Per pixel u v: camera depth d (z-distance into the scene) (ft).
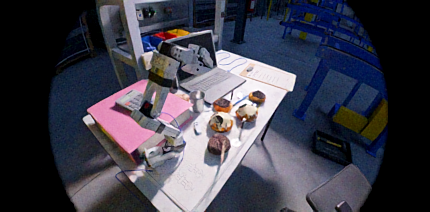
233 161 1.659
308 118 5.914
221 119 1.874
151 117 1.056
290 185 3.852
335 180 2.447
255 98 2.433
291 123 5.629
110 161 3.960
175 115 1.780
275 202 3.516
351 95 4.386
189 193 1.374
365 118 4.292
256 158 4.419
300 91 7.397
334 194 2.220
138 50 2.662
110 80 6.990
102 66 8.057
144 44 3.013
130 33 2.387
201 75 2.918
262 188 3.768
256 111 2.110
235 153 1.734
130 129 1.573
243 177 3.963
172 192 1.367
